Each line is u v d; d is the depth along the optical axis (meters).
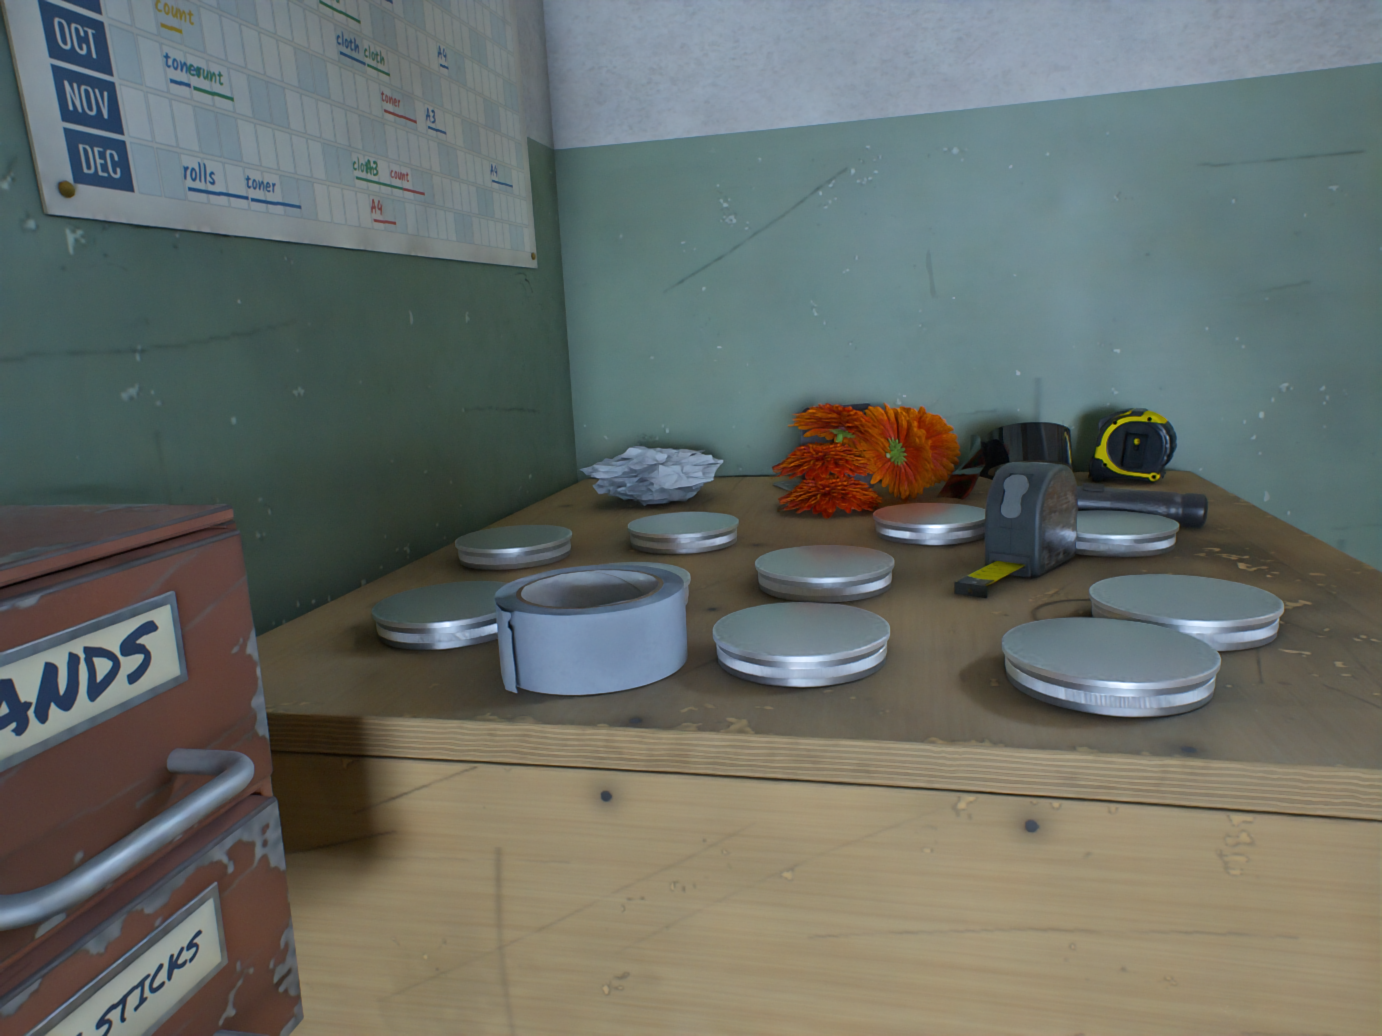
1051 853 0.431
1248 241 1.099
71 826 0.279
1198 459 1.155
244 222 0.669
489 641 0.612
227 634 0.340
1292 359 1.113
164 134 0.601
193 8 0.627
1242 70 1.069
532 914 0.499
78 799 0.281
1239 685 0.487
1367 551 1.135
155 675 0.306
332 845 0.518
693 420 1.281
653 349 1.274
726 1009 0.484
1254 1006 0.425
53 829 0.274
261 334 0.689
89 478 0.547
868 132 1.164
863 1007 0.467
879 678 0.517
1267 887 0.414
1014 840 0.434
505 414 1.097
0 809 0.258
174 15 0.611
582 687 0.510
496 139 1.073
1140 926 0.429
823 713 0.474
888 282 1.192
